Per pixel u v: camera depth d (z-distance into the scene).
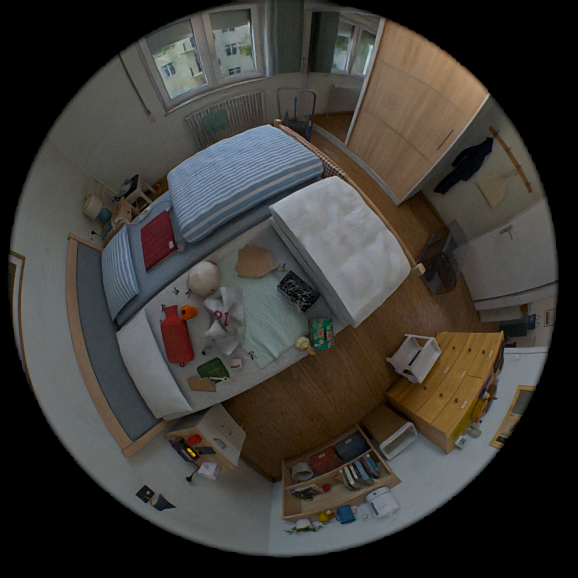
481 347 0.569
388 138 1.111
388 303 1.382
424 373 0.887
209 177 0.823
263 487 0.742
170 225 0.913
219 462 0.569
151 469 0.266
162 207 0.972
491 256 0.847
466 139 0.504
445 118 0.413
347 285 0.636
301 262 0.798
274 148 0.866
